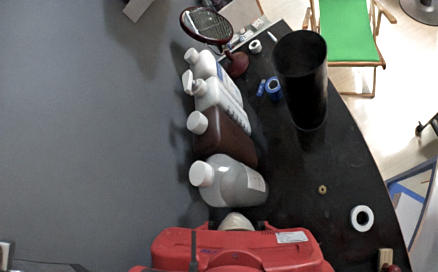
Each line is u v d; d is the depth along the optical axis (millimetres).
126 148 219
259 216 365
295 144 379
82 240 119
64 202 118
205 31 424
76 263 103
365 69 1098
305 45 268
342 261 231
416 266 221
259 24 881
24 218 76
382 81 981
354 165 283
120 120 225
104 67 222
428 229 235
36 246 77
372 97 992
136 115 259
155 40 392
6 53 83
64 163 131
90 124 176
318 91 248
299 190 336
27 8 106
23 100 101
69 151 141
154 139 279
